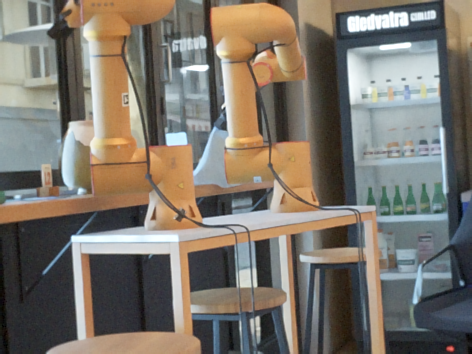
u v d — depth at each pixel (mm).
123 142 2288
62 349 1977
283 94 5081
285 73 3062
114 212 3222
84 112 3074
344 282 5673
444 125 4909
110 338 2073
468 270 4192
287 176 2772
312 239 5093
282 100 5083
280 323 2685
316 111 5312
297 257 5127
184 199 2322
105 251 2254
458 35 5355
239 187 3476
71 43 3022
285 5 5114
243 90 2751
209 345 3975
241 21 2692
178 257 2114
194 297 2652
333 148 5613
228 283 4190
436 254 4045
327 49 5616
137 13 2248
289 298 3047
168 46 3637
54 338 2857
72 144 2735
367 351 5125
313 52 5324
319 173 5296
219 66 4222
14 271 2652
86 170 2716
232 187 3288
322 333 3861
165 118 3658
